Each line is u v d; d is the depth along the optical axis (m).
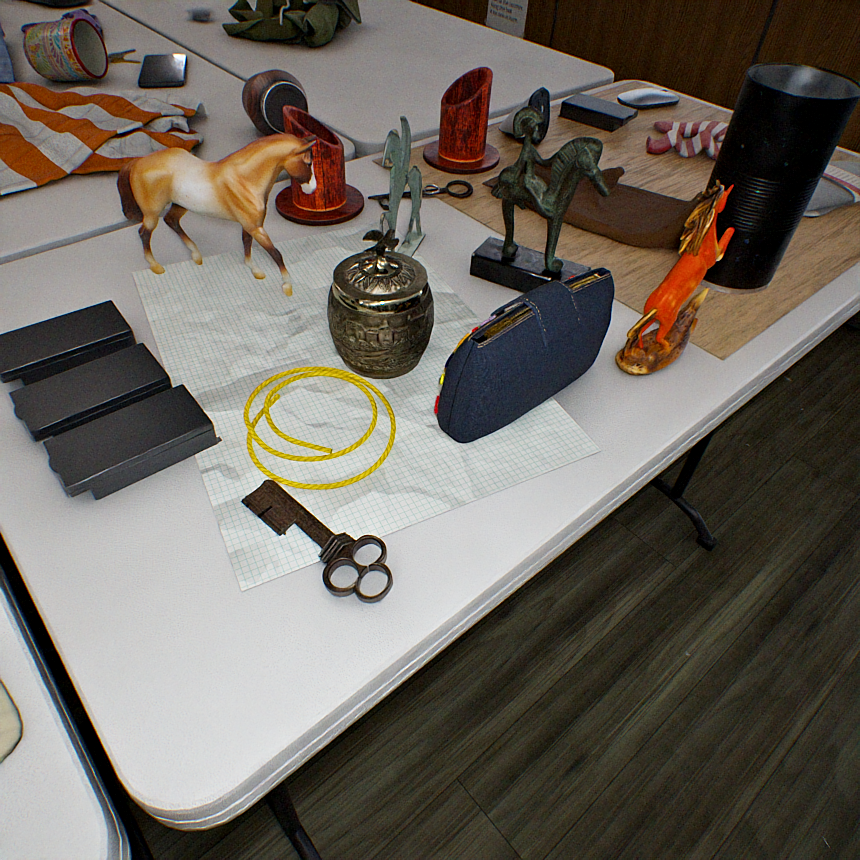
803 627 1.359
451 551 0.451
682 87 2.224
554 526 0.471
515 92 1.128
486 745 1.166
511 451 0.520
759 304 0.686
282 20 1.219
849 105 0.567
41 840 0.321
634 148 0.971
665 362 0.597
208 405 0.543
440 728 1.183
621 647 1.310
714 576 1.438
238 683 0.380
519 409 0.509
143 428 0.488
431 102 1.076
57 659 1.232
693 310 0.596
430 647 0.426
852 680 1.281
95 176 0.834
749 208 0.634
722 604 1.389
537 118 0.583
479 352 0.454
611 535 1.506
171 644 0.395
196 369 0.575
